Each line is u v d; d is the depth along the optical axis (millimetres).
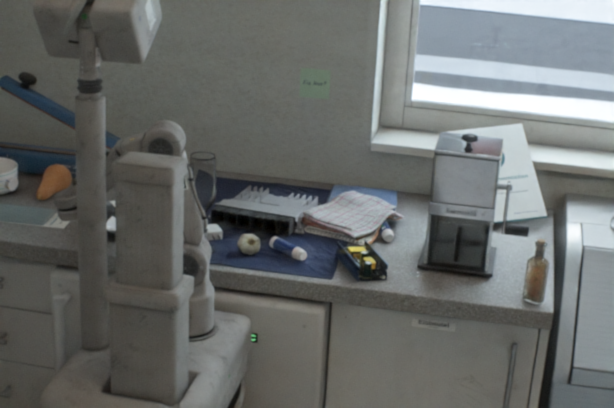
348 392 2351
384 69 2821
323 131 2773
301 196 2704
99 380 1920
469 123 2824
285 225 2462
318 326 2244
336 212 2521
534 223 2615
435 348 2274
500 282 2279
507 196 2297
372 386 2334
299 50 2714
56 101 2893
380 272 2252
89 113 1859
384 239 2453
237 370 2135
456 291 2227
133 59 1850
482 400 2293
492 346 2247
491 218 2256
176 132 1978
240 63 2756
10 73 2892
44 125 2924
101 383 1912
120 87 2842
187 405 1870
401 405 2336
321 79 2727
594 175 2654
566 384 2268
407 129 2935
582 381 2252
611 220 2486
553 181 2697
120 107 2862
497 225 2590
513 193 2614
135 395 1899
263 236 2448
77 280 2322
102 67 2834
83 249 1951
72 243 2357
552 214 2680
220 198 2662
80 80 1849
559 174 2688
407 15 2761
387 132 2829
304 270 2284
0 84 2703
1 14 2840
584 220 2509
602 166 2657
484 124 2817
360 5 2645
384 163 2769
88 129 1869
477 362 2266
